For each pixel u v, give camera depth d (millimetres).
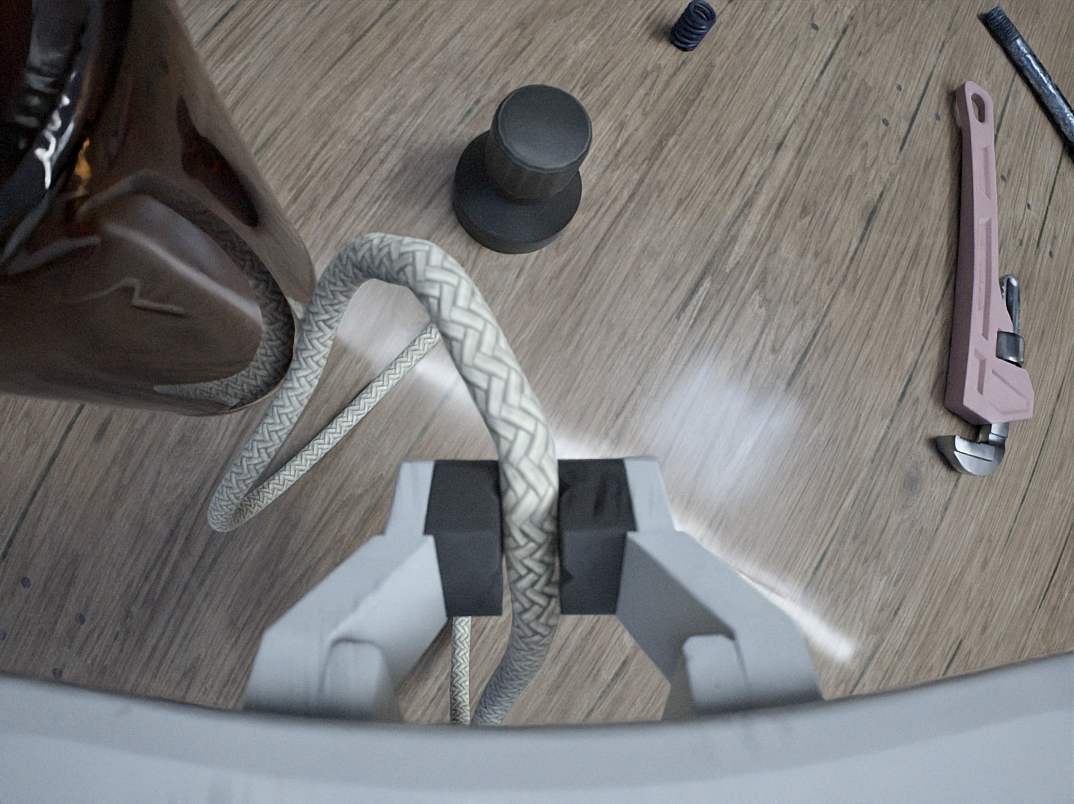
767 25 326
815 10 335
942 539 333
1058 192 377
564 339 291
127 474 249
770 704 56
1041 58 385
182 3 260
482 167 258
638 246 301
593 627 288
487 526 79
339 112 275
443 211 283
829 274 323
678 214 306
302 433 266
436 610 84
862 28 342
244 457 161
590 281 295
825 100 331
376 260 98
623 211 300
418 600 79
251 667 256
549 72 296
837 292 323
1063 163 381
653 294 301
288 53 271
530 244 275
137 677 244
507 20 293
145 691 244
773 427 311
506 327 286
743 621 65
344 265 110
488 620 278
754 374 310
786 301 316
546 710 282
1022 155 370
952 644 334
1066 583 361
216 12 263
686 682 60
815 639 312
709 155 312
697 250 307
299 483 265
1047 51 387
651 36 309
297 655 61
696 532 300
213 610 254
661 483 86
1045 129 379
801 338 317
